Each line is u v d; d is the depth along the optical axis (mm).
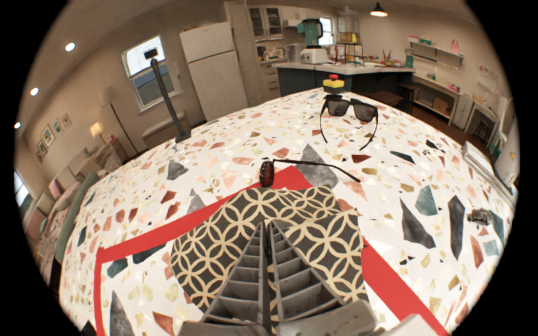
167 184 292
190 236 166
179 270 135
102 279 101
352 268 110
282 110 491
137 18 1182
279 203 182
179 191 269
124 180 339
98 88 1435
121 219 220
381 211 168
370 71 807
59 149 1147
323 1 2393
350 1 2133
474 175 118
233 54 1906
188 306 108
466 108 1033
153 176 326
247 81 2433
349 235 121
